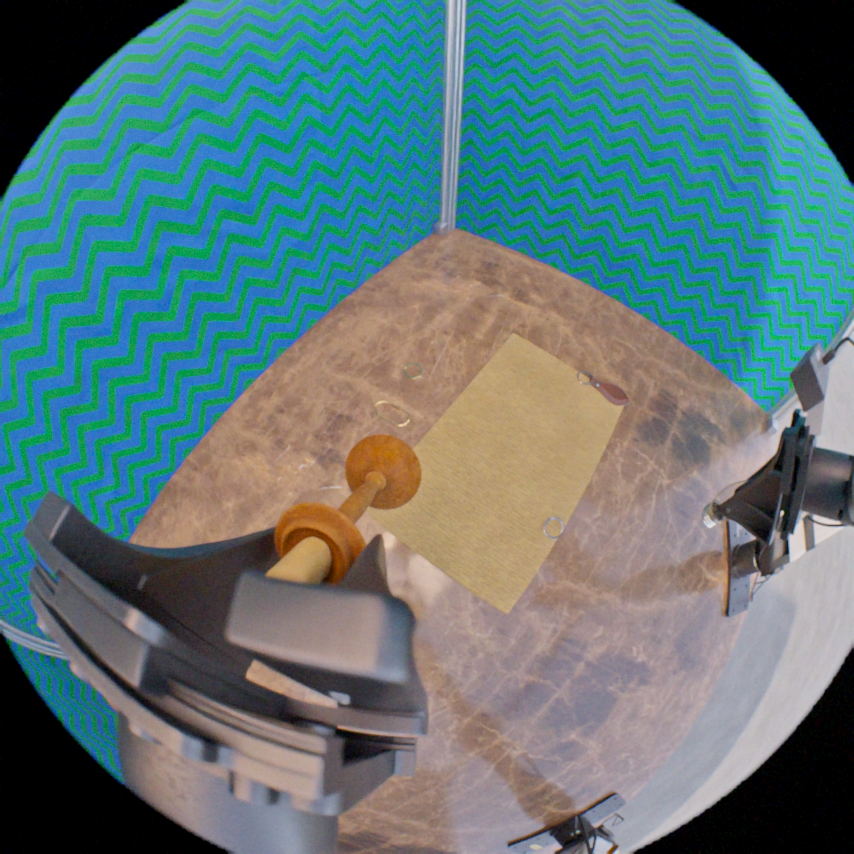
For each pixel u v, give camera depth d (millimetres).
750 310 424
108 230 182
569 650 339
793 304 321
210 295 371
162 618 57
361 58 272
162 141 168
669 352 591
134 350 298
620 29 147
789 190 171
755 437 491
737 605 319
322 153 374
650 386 545
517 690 315
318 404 516
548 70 323
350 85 307
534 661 335
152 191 205
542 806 187
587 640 344
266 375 544
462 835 156
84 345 221
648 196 431
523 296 646
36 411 168
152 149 165
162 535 395
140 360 313
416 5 207
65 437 226
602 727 266
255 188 329
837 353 245
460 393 528
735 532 388
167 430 404
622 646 333
